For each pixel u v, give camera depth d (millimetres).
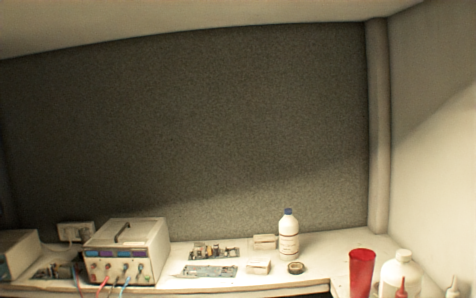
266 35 1301
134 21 1021
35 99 1347
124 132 1375
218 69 1327
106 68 1325
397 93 1185
